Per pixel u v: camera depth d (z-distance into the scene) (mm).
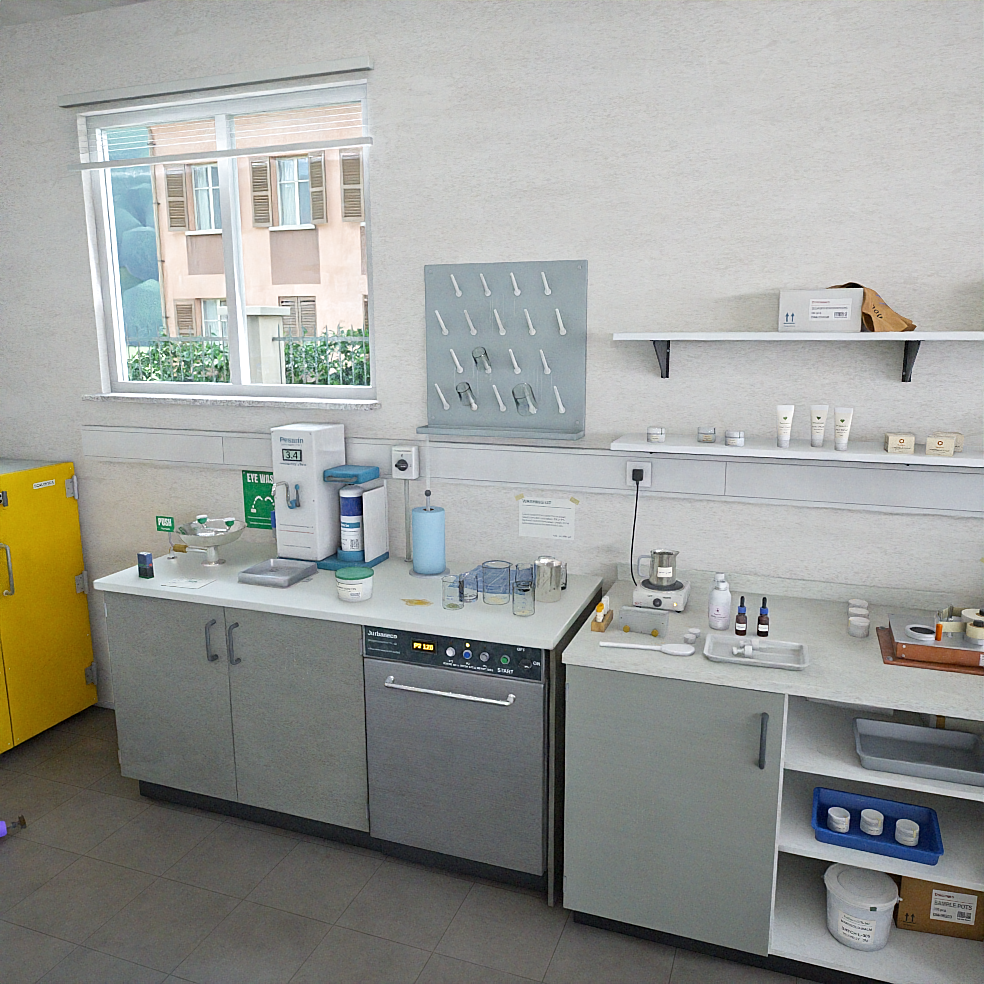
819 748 2246
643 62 2641
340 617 2620
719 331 2708
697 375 2758
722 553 2835
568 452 2914
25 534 3483
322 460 3056
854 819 2328
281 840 2948
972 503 2502
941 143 2403
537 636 2412
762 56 2522
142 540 3726
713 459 2745
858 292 2290
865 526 2661
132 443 3588
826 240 2552
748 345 2685
